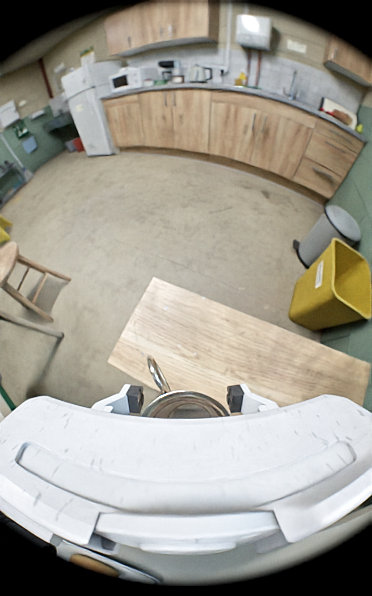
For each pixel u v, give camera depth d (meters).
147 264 1.035
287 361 0.390
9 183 1.673
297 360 0.389
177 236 1.120
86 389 0.738
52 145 2.029
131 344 0.417
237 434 0.059
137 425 0.065
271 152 1.108
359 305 0.546
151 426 0.065
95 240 1.131
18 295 0.635
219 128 1.103
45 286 0.989
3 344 0.800
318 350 0.395
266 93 0.619
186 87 0.786
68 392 0.722
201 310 0.452
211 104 0.897
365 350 0.448
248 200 1.287
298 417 0.061
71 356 0.808
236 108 0.861
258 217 1.202
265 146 1.084
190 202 1.266
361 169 0.639
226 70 0.704
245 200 1.286
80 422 0.058
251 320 0.438
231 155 1.322
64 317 0.900
